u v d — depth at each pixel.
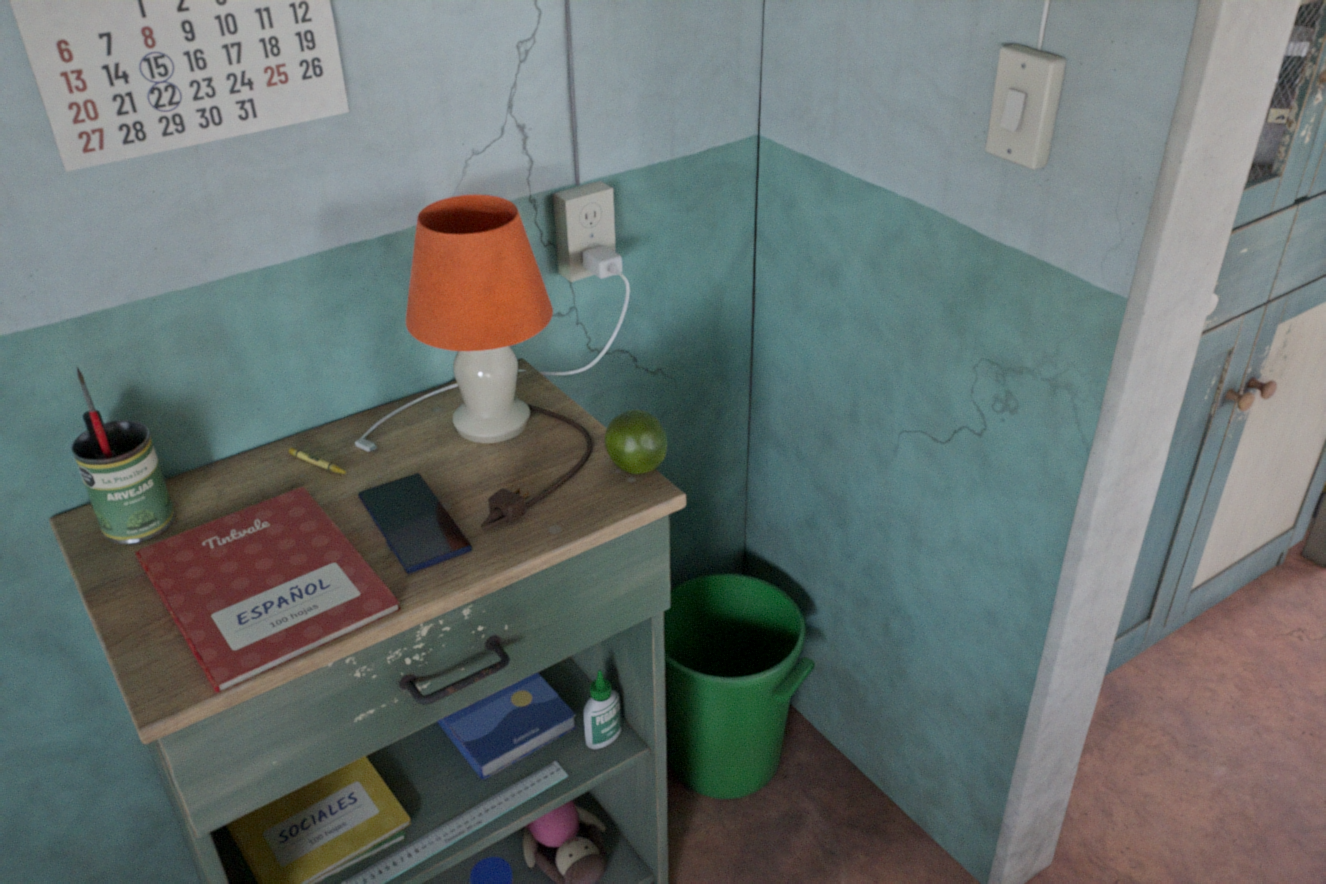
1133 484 1.372
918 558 1.657
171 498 1.318
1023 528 1.460
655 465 1.322
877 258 1.517
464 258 1.244
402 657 1.197
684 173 1.586
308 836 1.455
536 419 1.441
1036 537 1.447
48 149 1.126
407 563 1.204
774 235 1.681
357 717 1.200
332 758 1.207
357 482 1.338
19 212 1.139
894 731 1.858
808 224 1.608
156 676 1.090
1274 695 2.116
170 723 1.050
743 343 1.812
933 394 1.512
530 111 1.405
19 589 1.320
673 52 1.484
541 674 1.702
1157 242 1.161
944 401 1.499
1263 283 1.726
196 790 1.123
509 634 1.273
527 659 1.309
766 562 2.016
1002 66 1.217
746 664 2.020
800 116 1.545
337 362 1.414
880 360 1.579
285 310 1.343
